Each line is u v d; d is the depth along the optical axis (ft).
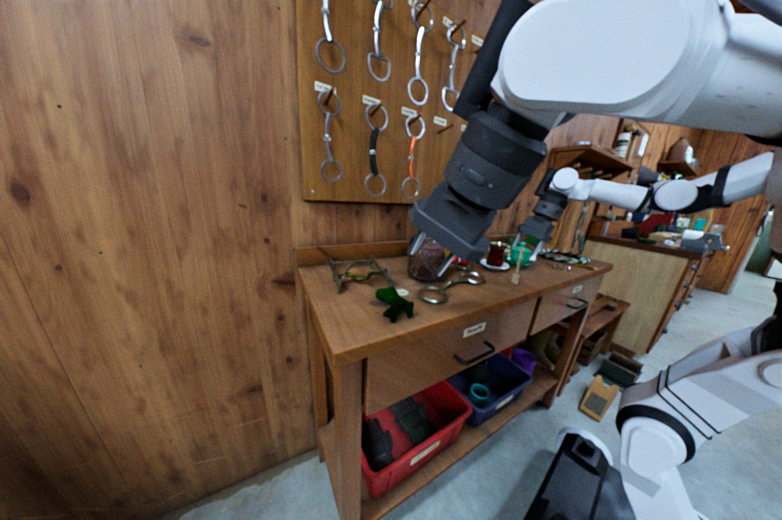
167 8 1.341
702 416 1.428
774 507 2.414
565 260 2.968
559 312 2.548
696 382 1.436
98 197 1.432
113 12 1.231
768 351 1.158
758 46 0.351
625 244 5.163
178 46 1.420
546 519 2.005
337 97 1.821
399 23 2.015
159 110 1.466
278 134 1.859
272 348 2.372
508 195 0.755
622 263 5.266
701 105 0.434
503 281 2.164
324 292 1.691
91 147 1.352
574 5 0.422
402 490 2.182
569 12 0.430
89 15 1.186
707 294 10.059
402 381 1.436
